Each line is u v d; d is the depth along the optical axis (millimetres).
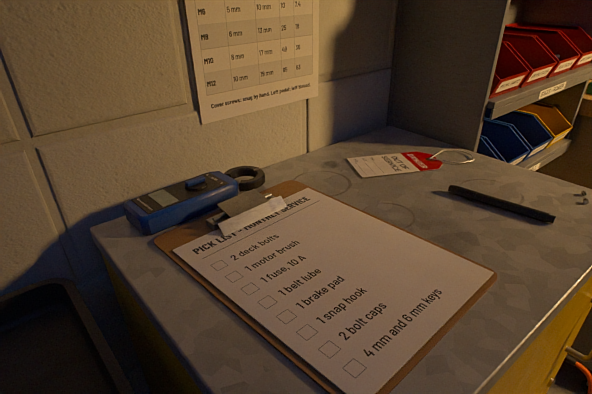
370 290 398
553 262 438
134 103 504
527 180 606
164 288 413
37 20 408
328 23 645
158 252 466
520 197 562
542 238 477
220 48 544
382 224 499
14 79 417
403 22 726
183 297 401
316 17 622
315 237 477
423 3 684
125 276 431
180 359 354
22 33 405
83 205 515
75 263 544
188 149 579
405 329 354
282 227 497
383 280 410
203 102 561
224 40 543
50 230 501
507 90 710
